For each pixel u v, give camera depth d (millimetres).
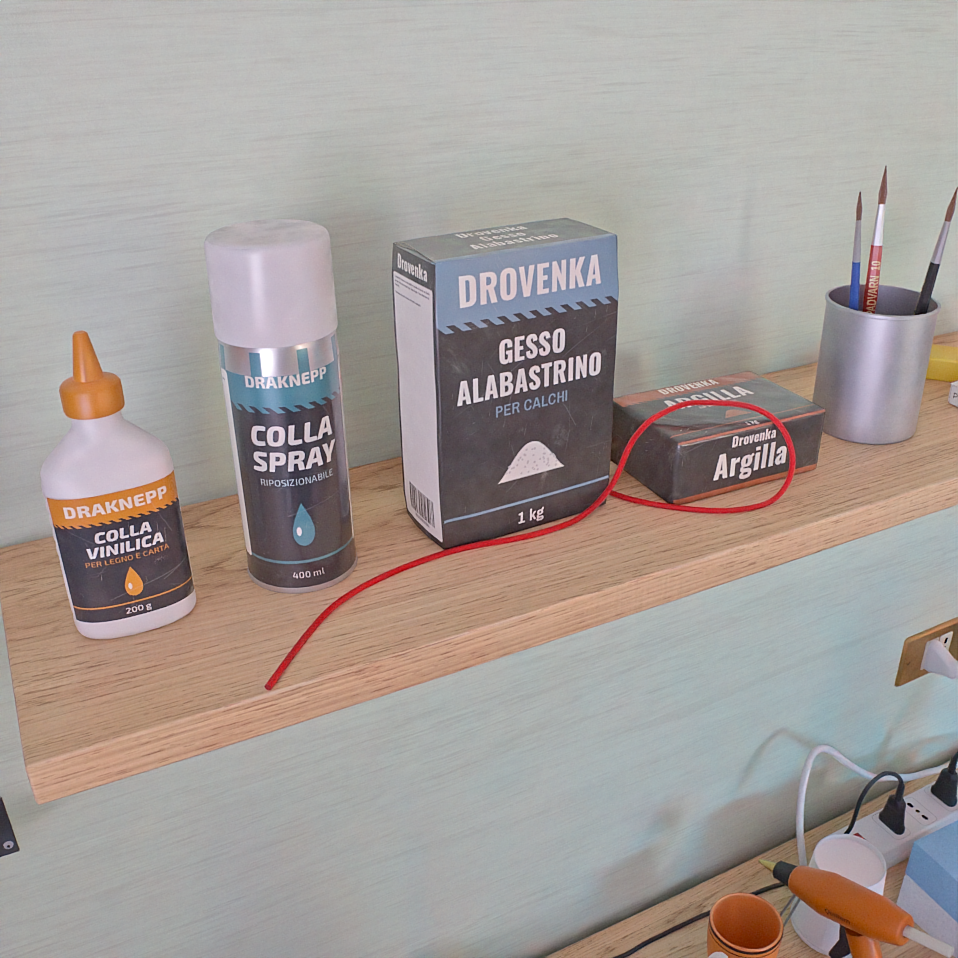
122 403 499
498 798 945
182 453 660
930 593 1149
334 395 543
